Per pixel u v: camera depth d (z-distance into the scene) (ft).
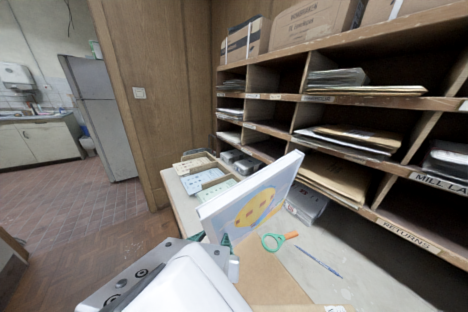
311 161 1.719
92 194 5.615
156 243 3.926
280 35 1.480
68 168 7.333
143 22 3.041
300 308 0.995
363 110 1.623
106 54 2.838
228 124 3.180
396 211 1.124
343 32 1.015
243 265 1.250
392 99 0.889
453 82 0.740
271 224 1.675
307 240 1.506
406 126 1.383
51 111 7.674
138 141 3.809
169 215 4.851
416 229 0.968
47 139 7.025
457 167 0.718
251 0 2.626
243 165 2.677
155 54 3.374
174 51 3.596
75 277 3.117
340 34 1.031
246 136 2.425
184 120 4.435
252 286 1.113
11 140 6.349
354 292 1.109
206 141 5.273
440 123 1.222
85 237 3.973
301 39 1.317
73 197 5.402
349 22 1.094
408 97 0.835
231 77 2.781
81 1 7.187
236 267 0.445
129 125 3.524
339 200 1.195
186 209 1.825
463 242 0.890
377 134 1.132
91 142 8.397
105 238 3.979
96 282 3.058
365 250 1.433
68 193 5.600
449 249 0.842
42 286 2.942
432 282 1.196
